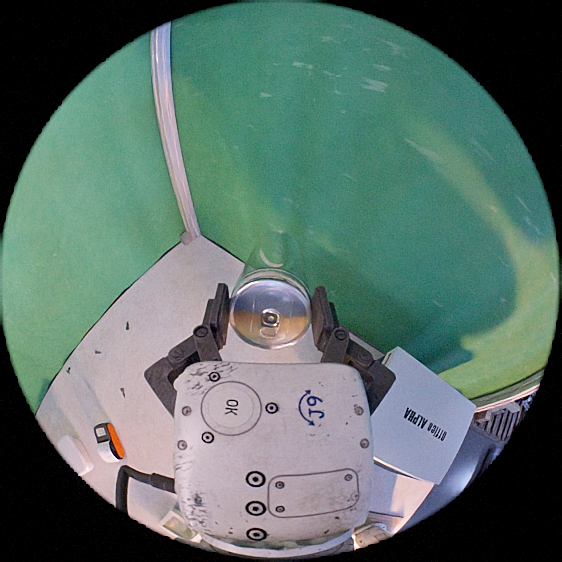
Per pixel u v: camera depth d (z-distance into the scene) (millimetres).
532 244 149
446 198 239
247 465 65
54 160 228
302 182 399
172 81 339
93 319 575
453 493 568
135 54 200
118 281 634
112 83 226
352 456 70
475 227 229
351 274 488
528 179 106
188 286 708
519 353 240
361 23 104
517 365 255
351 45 148
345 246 449
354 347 133
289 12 124
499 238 201
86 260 476
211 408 85
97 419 404
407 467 239
